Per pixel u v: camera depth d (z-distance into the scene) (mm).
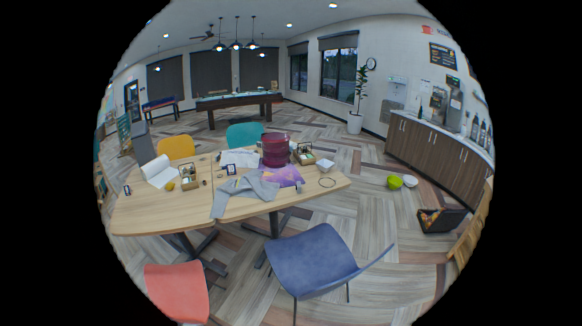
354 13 2966
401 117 2519
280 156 1070
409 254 1214
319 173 1060
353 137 3831
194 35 4238
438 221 1192
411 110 2830
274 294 1002
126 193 728
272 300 956
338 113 5026
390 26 2536
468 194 1491
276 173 1049
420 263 1092
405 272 1056
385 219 1652
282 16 3683
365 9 2548
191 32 3792
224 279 1067
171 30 2881
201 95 6635
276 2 2663
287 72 7629
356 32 3363
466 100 1626
